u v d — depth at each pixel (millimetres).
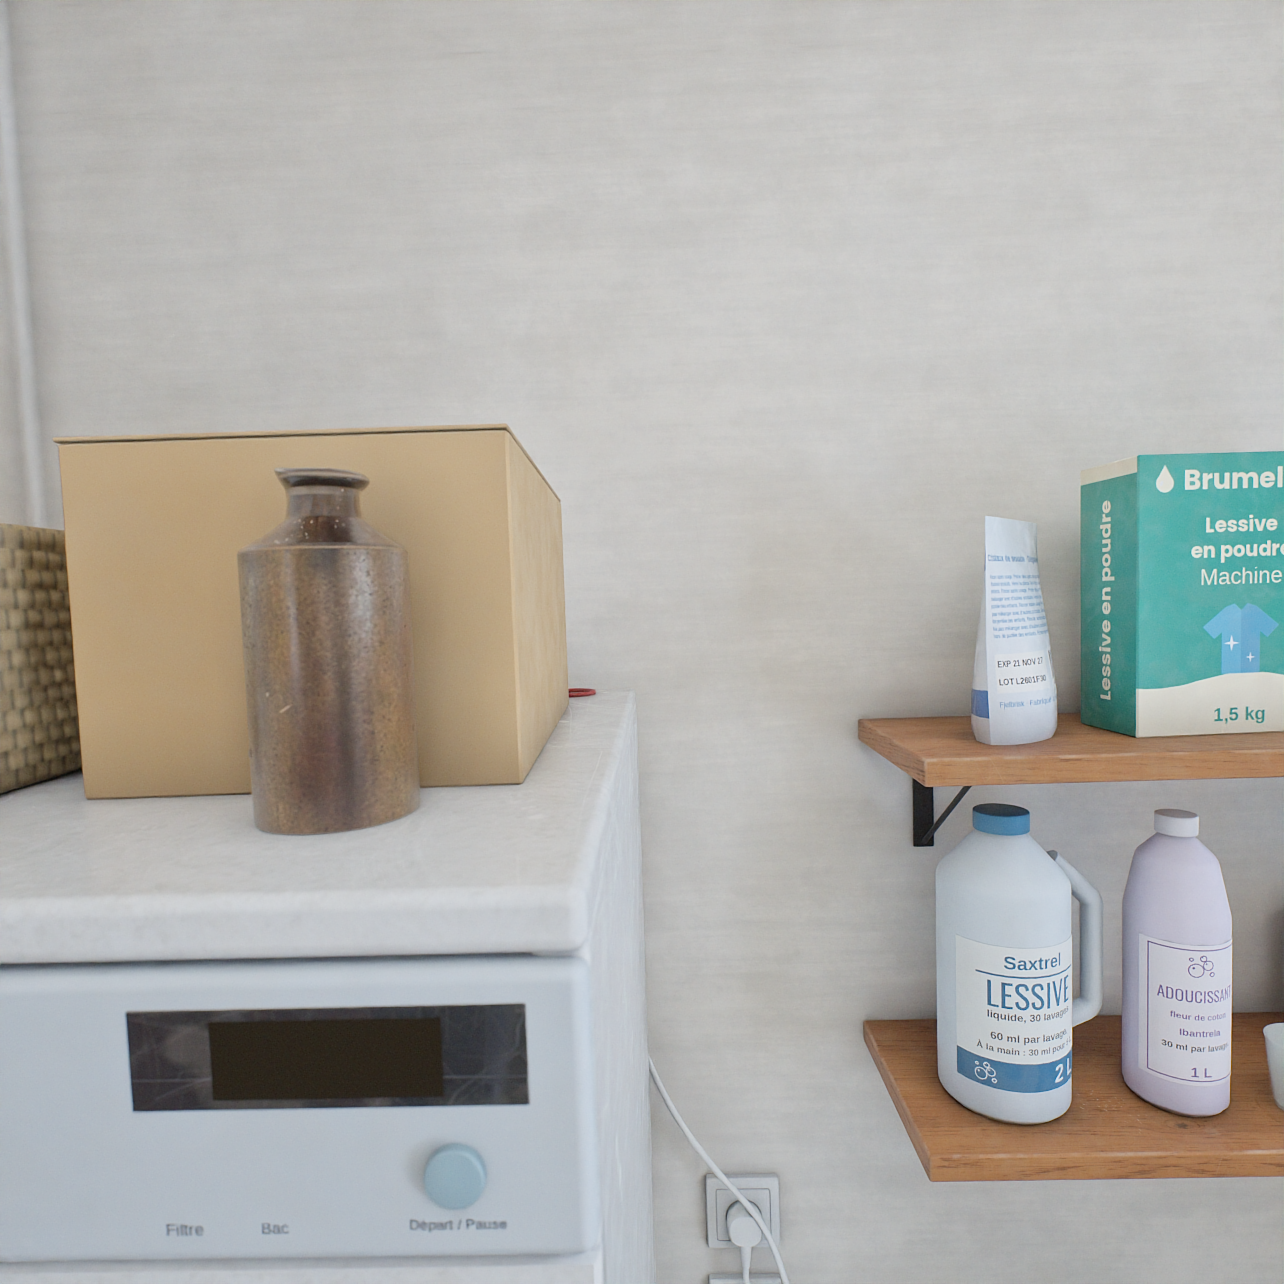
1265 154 824
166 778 396
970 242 836
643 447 857
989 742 699
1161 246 832
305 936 255
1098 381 842
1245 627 704
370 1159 256
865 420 850
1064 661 860
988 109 828
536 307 850
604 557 865
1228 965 700
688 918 887
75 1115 258
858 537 857
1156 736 706
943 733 762
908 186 834
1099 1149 671
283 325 858
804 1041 892
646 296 847
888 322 843
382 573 333
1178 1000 700
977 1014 710
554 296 849
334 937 254
